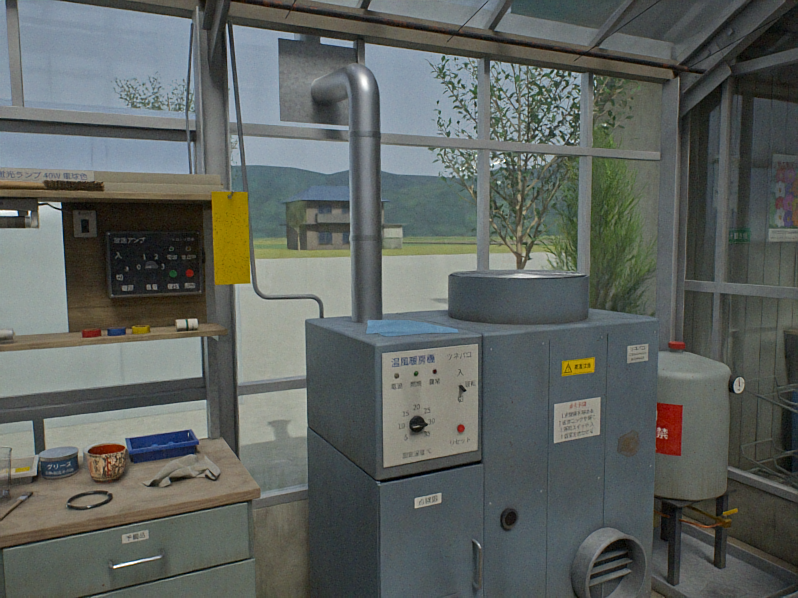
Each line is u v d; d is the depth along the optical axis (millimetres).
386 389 1816
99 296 1937
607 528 2254
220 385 2382
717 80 3103
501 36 2813
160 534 1614
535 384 2063
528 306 2134
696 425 2703
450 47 2704
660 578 2839
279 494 2580
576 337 2125
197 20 2196
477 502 1983
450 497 1936
